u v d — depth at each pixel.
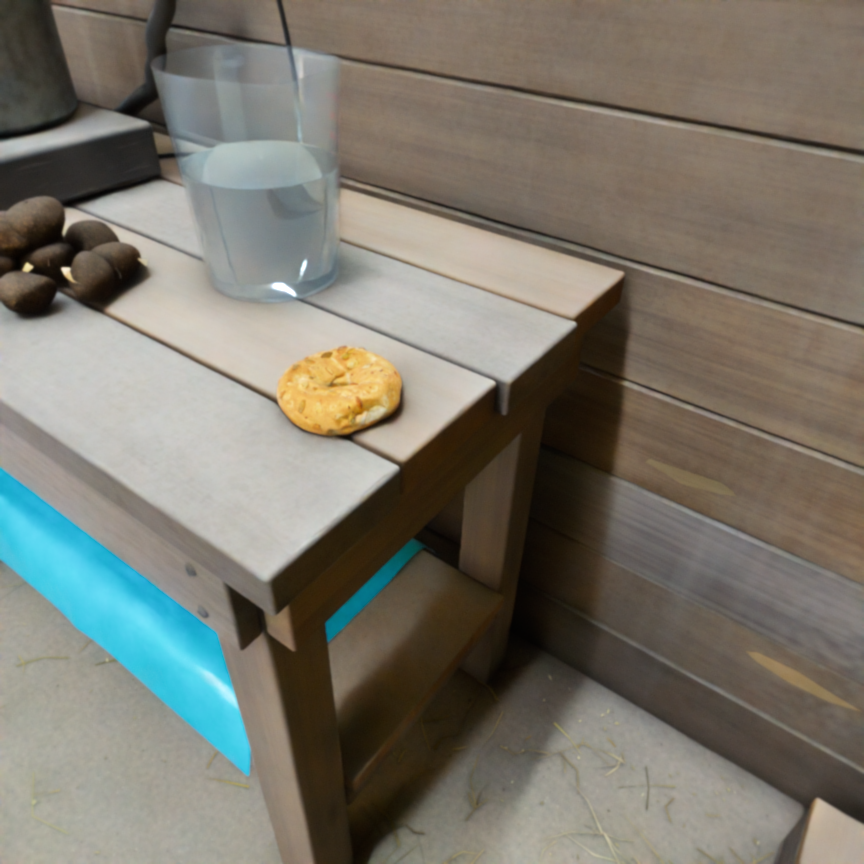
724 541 0.817
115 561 0.963
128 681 1.088
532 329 0.598
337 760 0.703
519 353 0.566
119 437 0.467
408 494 0.530
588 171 0.690
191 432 0.473
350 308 0.618
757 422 0.718
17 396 0.500
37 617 1.177
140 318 0.594
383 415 0.482
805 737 0.902
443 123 0.761
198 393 0.509
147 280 0.650
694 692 0.981
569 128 0.680
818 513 0.728
